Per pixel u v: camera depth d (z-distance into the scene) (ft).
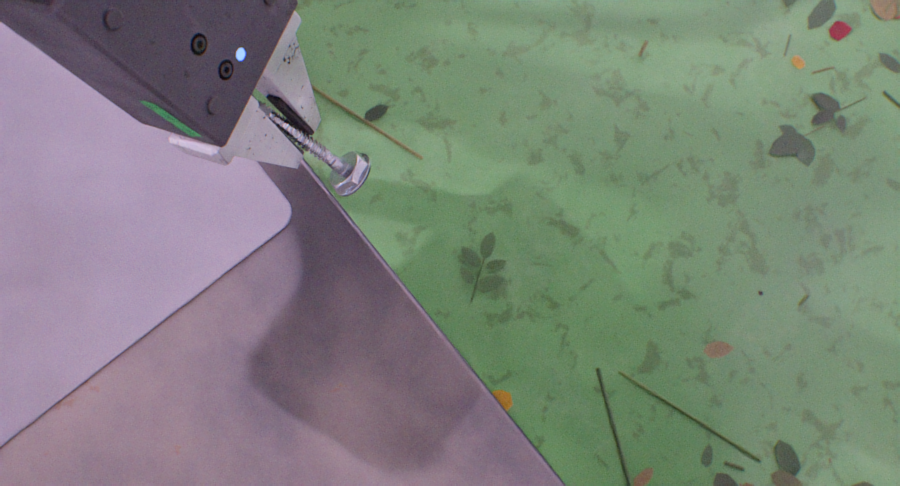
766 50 3.936
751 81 3.909
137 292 1.703
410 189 3.836
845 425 3.620
